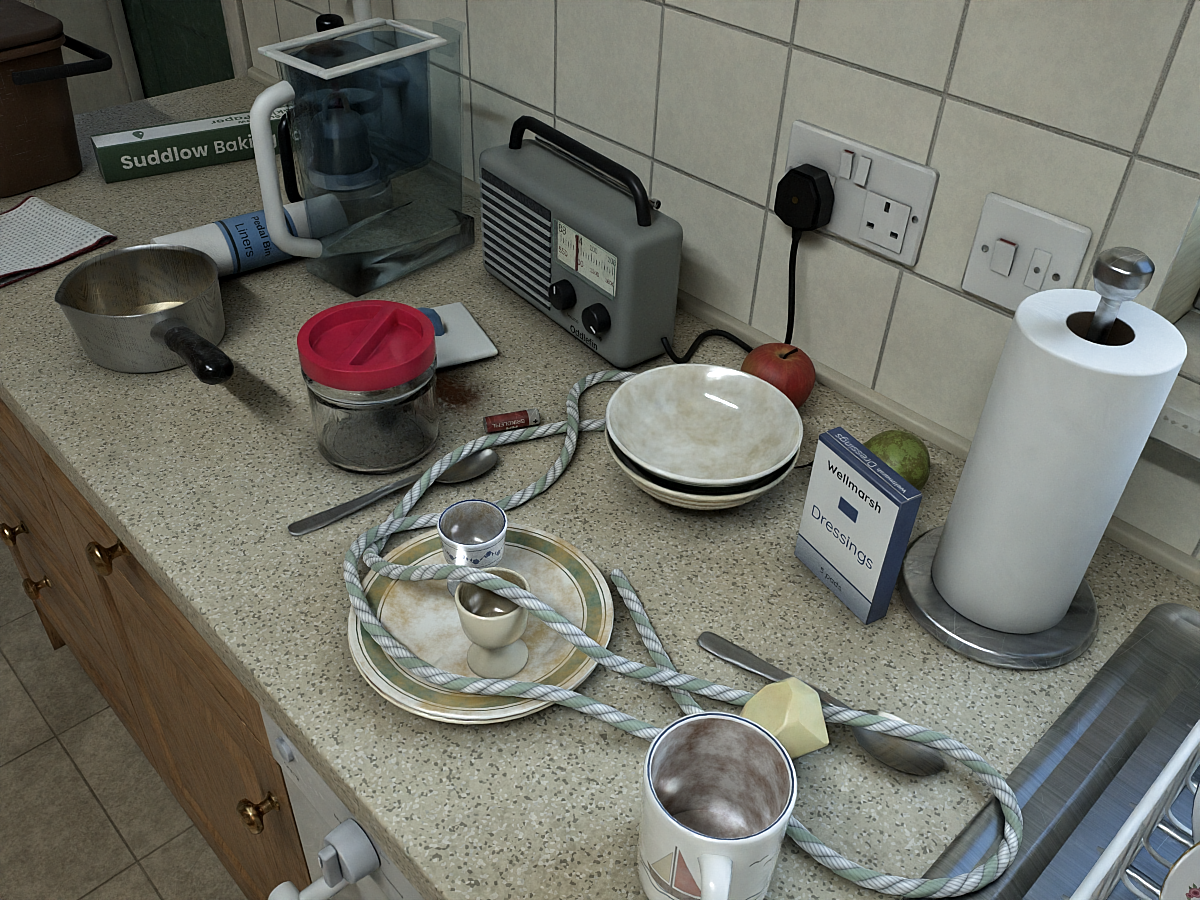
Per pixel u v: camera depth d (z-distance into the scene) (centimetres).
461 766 64.9
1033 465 65.2
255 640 72.2
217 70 212.2
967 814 63.5
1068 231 76.2
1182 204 70.4
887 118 84.0
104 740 171.5
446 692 67.0
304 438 90.1
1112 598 78.5
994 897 59.1
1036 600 71.4
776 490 87.0
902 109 82.7
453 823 61.8
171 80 233.3
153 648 109.1
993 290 82.6
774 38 88.7
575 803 63.2
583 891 58.8
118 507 82.4
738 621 75.3
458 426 92.3
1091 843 62.8
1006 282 81.5
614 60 103.5
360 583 73.8
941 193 83.3
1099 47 70.1
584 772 64.9
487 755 65.6
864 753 66.8
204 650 89.7
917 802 64.1
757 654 72.9
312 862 91.6
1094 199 74.6
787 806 52.7
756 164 95.8
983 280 82.9
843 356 97.9
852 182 88.2
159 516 81.7
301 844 93.8
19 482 130.0
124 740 171.6
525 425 92.0
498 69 117.2
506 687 65.8
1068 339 62.3
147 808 162.1
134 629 112.0
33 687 179.3
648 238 91.6
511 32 113.0
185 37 218.7
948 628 73.9
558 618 64.8
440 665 69.4
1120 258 59.8
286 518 82.1
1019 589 71.0
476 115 123.8
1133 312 65.1
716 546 81.4
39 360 97.9
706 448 86.6
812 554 78.7
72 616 145.9
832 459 73.0
